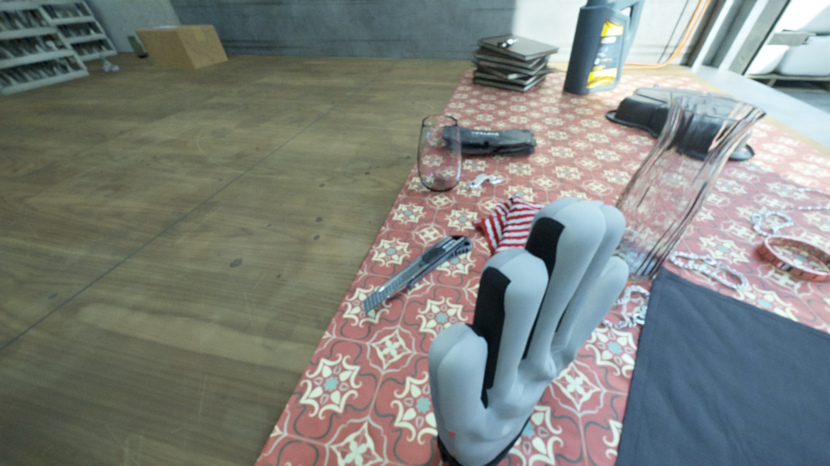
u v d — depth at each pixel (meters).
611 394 0.266
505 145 0.608
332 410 0.261
